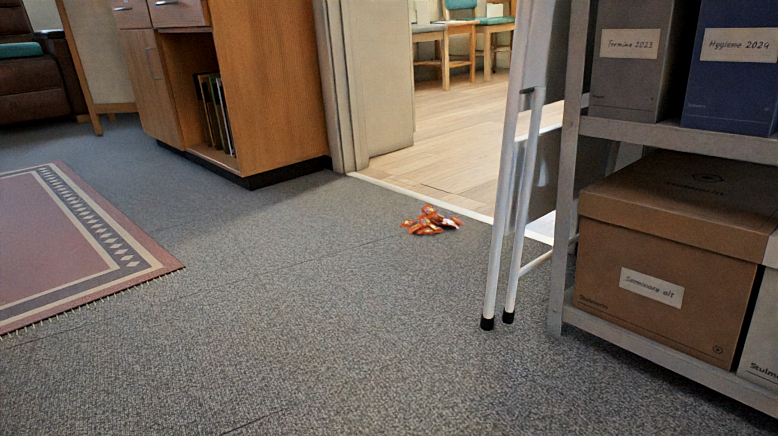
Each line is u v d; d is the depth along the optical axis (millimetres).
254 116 1824
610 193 831
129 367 985
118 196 1958
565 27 825
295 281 1259
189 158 2375
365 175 2013
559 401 835
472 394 862
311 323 1086
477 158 2136
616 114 760
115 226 1655
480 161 2094
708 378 775
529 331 1014
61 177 2231
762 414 784
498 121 2752
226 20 1667
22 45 3179
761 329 708
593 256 878
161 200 1884
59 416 873
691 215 733
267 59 1798
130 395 911
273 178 1966
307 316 1111
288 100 1897
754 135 635
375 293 1183
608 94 760
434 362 944
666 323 815
